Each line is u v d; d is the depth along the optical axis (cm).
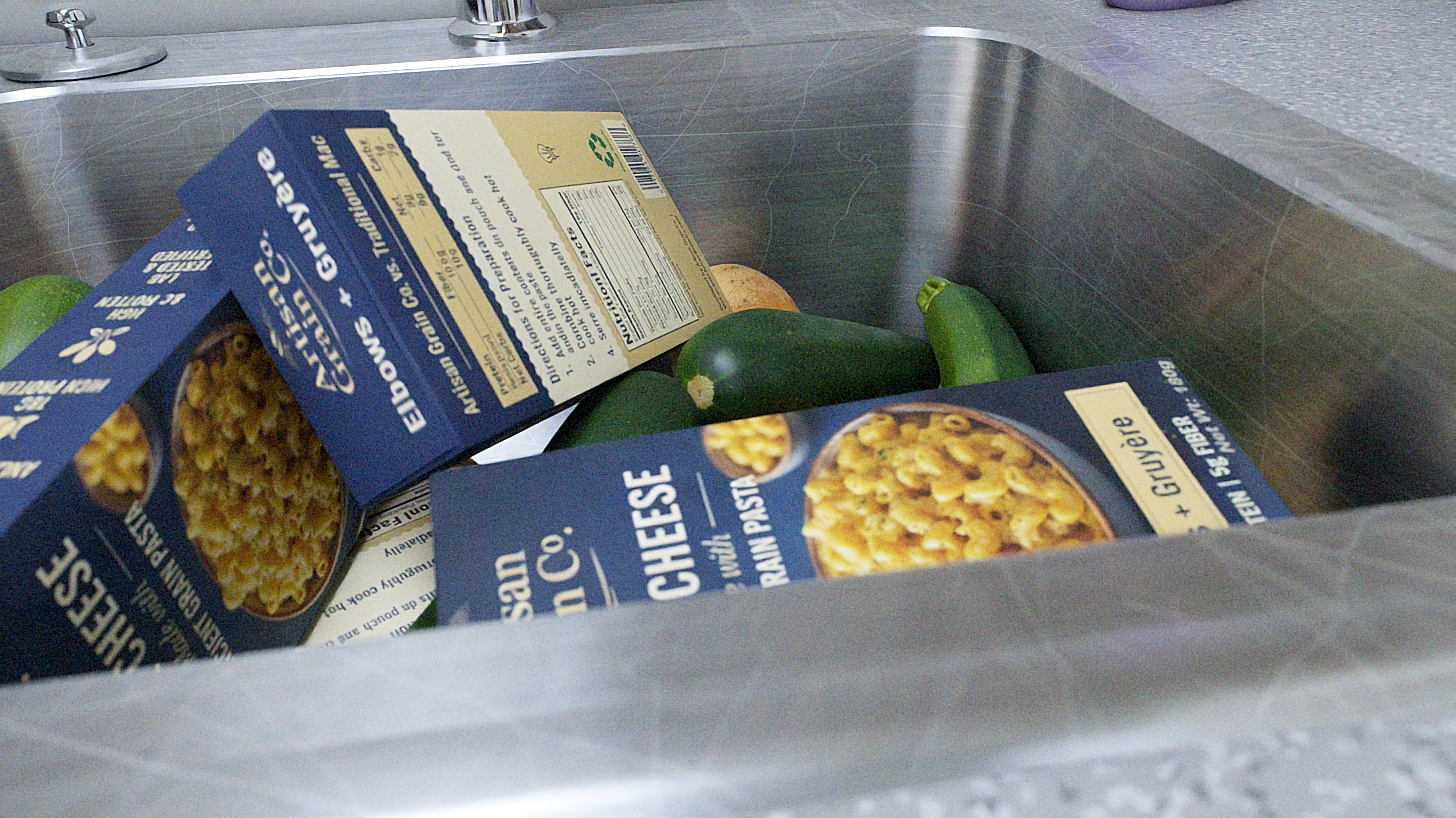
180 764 13.0
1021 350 46.2
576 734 12.9
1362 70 40.0
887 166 51.5
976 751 12.6
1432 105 35.7
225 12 55.1
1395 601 14.6
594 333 35.4
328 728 13.4
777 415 27.7
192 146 46.4
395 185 30.1
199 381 27.9
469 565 24.0
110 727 13.5
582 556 24.2
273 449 31.0
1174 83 38.6
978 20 49.6
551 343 33.0
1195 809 12.2
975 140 49.7
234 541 29.1
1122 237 38.7
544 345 32.7
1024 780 12.6
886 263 53.8
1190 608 14.7
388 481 28.9
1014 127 47.4
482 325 30.6
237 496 29.3
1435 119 34.4
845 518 25.2
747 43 48.1
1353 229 27.3
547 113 39.8
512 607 23.2
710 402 37.5
